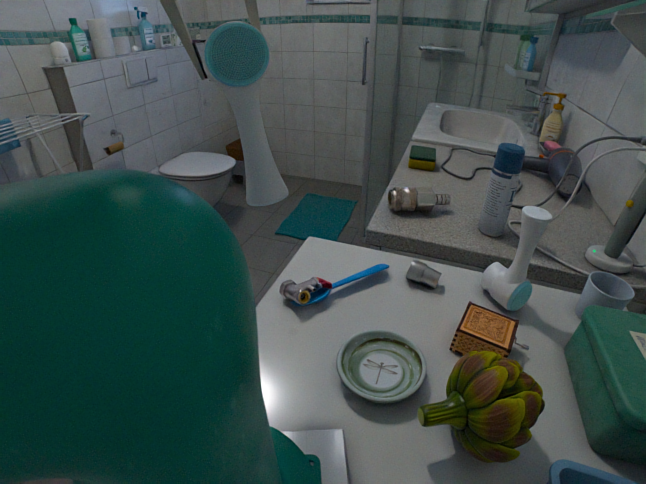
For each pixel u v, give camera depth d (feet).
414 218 2.086
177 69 6.815
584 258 1.735
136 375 0.206
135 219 0.218
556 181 2.305
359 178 9.039
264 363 1.285
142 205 0.227
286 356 1.312
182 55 6.823
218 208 8.232
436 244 1.872
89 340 0.189
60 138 5.349
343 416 1.103
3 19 4.179
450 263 1.909
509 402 0.787
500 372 0.837
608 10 1.752
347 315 1.485
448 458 0.964
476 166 2.830
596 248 1.709
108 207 0.214
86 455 0.210
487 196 1.840
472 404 0.855
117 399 0.202
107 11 5.471
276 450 0.722
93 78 5.083
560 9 3.277
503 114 4.492
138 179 0.246
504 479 0.894
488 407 0.815
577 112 2.967
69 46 5.040
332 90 7.982
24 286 0.179
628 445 0.854
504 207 1.795
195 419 0.243
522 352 1.280
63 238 0.194
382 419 1.089
